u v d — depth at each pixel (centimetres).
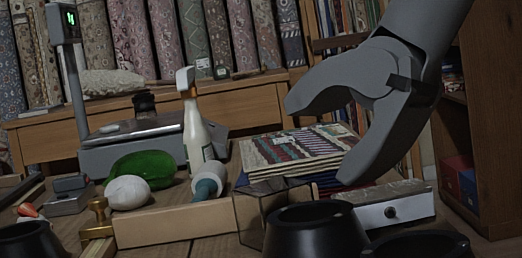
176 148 152.1
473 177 334.2
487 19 289.2
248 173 107.3
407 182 91.1
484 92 293.5
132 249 99.1
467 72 292.2
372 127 58.1
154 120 166.4
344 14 381.1
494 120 295.3
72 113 287.4
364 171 59.5
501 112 294.8
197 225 98.6
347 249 74.5
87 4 325.9
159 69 353.5
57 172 330.7
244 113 290.1
